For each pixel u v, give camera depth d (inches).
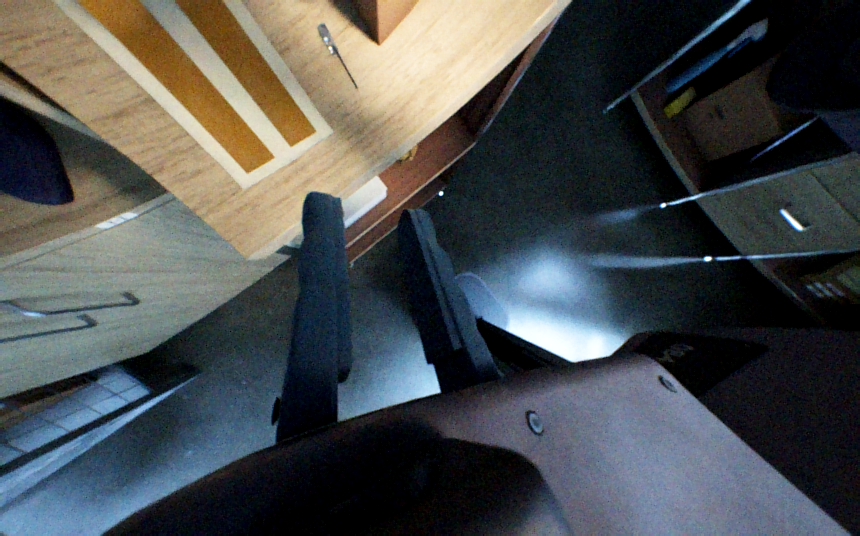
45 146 15.97
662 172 58.14
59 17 11.39
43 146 15.93
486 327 38.31
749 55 52.63
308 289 2.20
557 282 55.73
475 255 51.97
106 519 43.89
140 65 11.57
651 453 2.07
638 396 2.42
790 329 10.57
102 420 32.98
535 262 54.54
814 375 9.40
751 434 8.91
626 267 58.33
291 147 12.46
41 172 15.77
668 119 51.45
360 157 13.15
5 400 32.81
